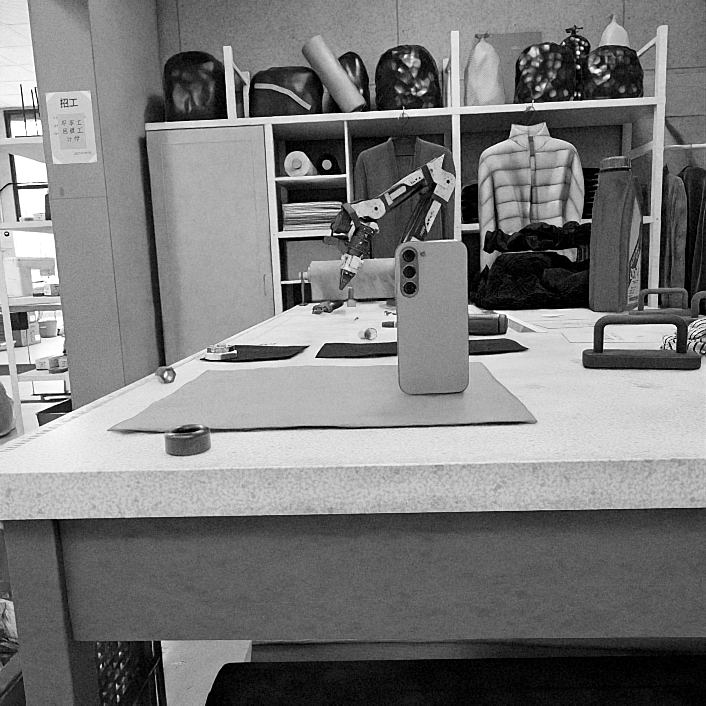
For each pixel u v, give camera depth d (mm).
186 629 474
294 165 3026
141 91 3102
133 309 2921
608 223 1401
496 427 487
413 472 407
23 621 471
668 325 1132
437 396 600
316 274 2087
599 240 1415
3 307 2896
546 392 607
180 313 3142
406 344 596
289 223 3079
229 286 3109
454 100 2923
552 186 2866
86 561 469
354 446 451
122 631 477
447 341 596
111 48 2769
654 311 1259
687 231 3105
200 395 640
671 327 1100
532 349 898
